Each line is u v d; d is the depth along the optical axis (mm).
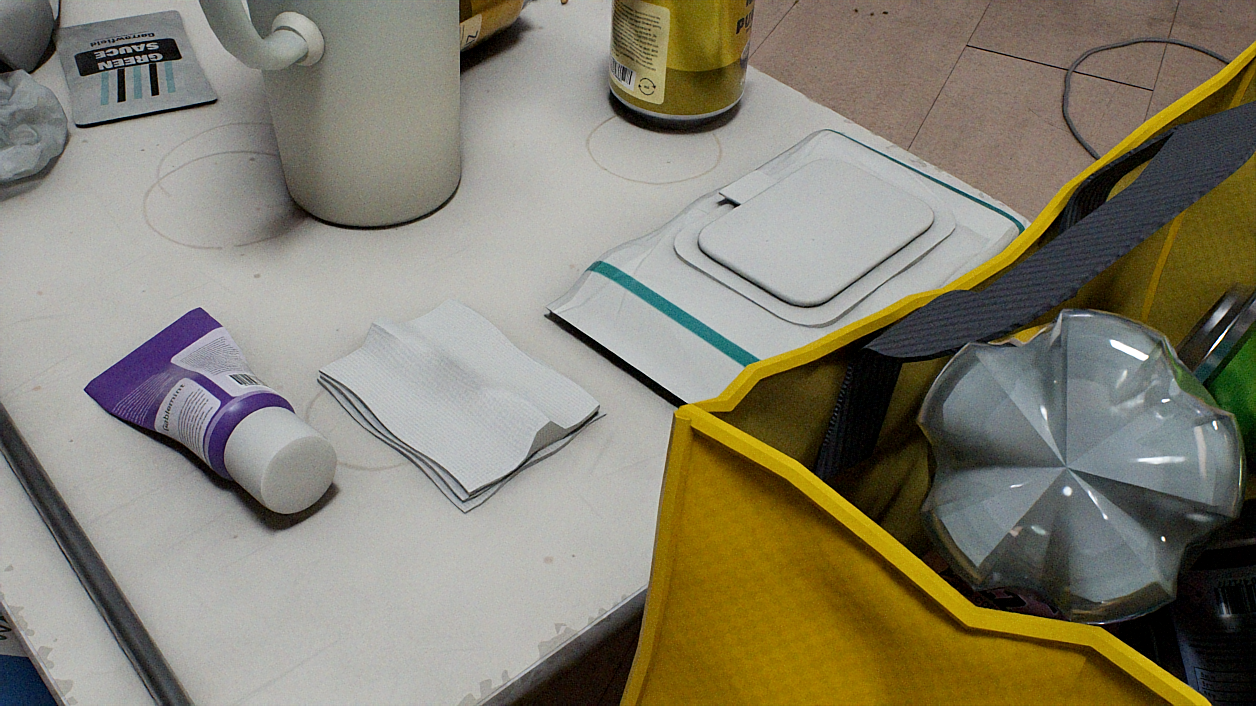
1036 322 412
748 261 456
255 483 371
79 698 340
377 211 501
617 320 456
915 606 255
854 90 1154
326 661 352
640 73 556
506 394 419
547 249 503
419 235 507
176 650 353
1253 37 1272
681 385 435
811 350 299
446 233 509
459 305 466
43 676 347
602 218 521
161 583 370
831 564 260
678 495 262
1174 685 221
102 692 342
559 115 583
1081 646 240
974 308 284
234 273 483
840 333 308
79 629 357
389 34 449
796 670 274
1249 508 400
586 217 521
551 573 379
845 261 458
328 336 458
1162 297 458
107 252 490
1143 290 458
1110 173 382
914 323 297
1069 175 1059
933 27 1259
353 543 385
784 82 1160
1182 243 447
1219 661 405
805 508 258
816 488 252
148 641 347
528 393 432
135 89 576
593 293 464
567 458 416
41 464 404
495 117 579
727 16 536
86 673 346
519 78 607
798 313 441
